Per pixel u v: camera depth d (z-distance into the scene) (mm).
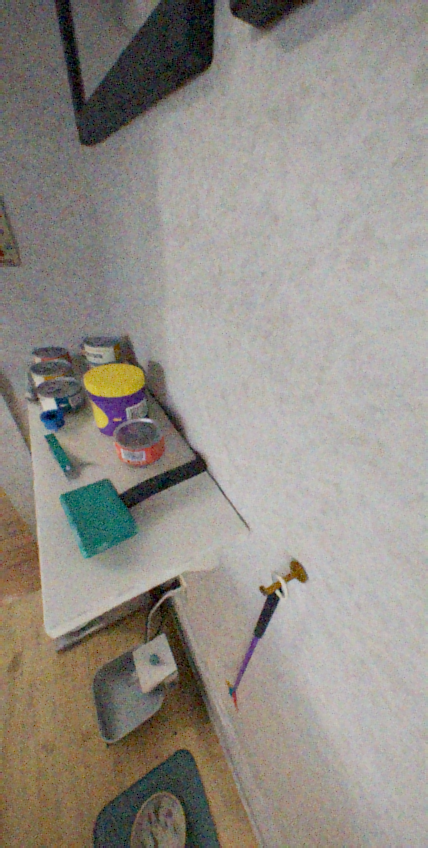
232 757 764
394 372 131
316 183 139
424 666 160
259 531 296
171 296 332
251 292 204
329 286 148
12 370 641
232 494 332
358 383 148
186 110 213
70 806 714
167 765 777
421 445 129
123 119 300
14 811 702
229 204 199
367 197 121
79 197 536
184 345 338
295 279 166
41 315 610
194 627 848
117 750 794
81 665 936
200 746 812
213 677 791
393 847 236
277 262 175
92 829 690
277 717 406
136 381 384
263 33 142
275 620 321
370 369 141
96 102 321
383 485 152
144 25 197
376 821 249
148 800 702
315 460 193
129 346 597
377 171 115
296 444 206
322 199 139
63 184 516
